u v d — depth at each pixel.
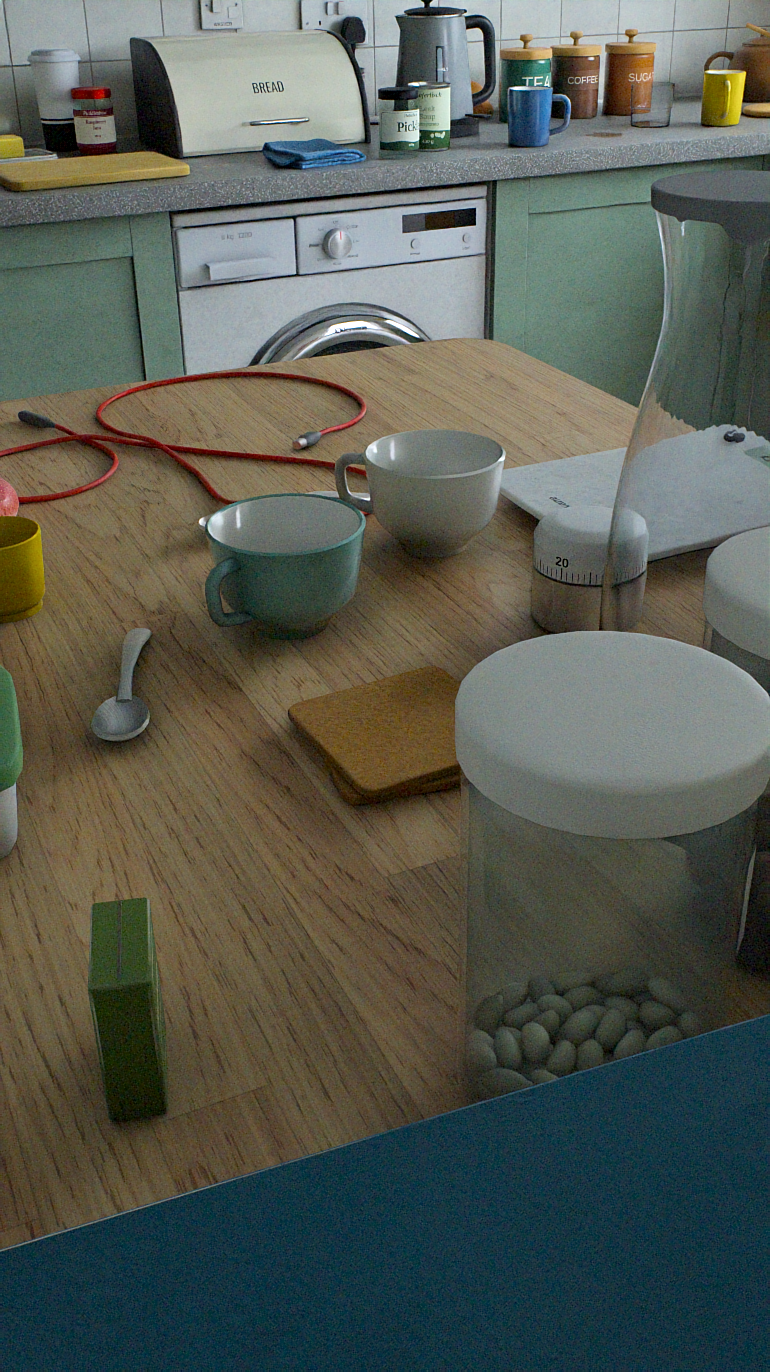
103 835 0.596
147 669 0.731
